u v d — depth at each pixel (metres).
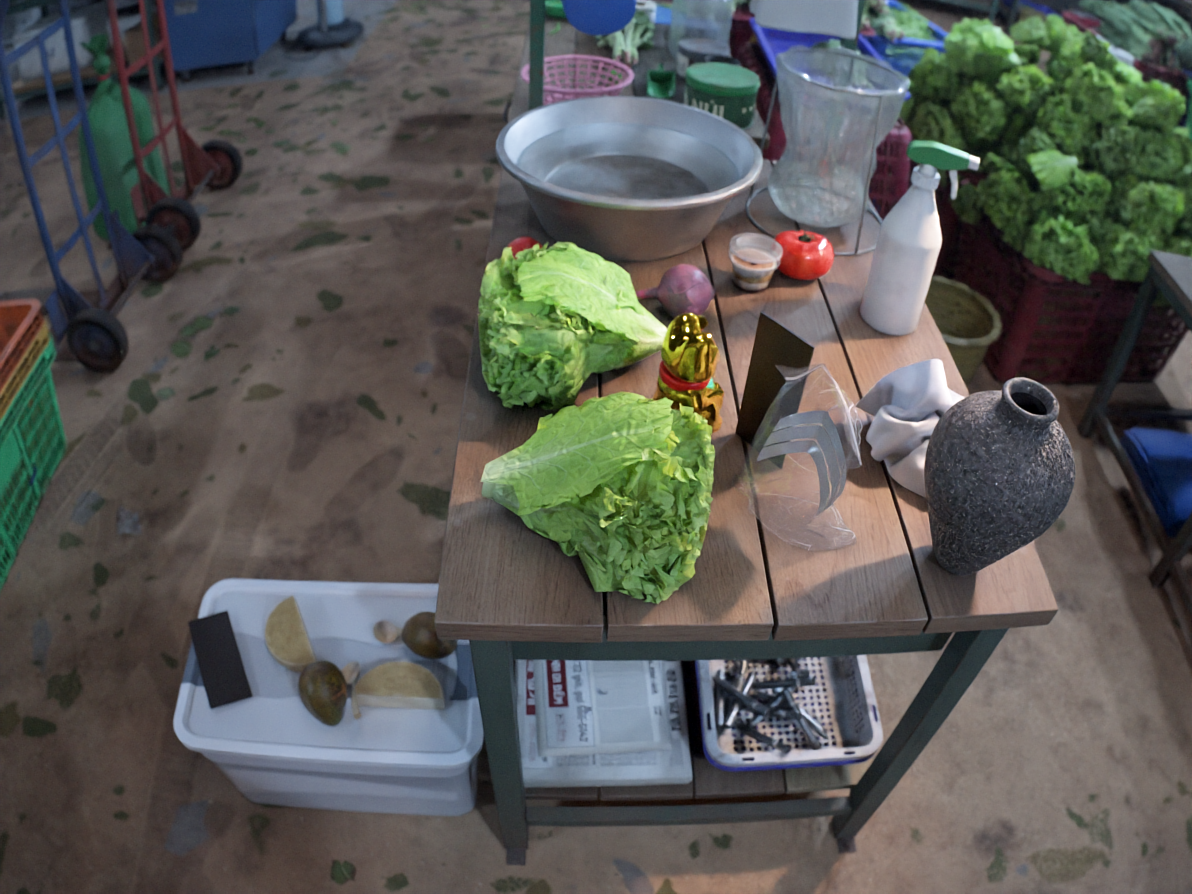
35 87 3.608
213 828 1.292
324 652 1.295
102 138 2.308
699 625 0.820
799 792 1.300
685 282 1.114
